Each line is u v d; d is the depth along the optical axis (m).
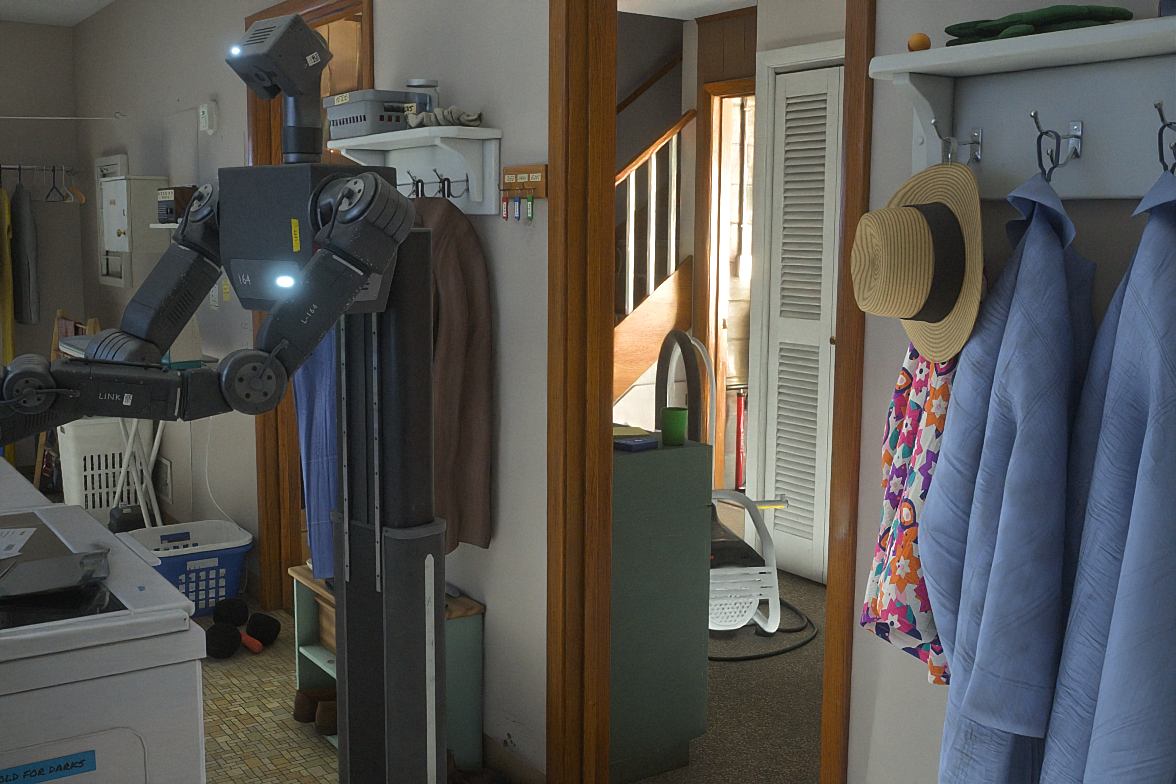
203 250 2.051
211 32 4.574
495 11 2.866
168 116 5.103
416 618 2.094
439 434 2.877
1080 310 1.613
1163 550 1.379
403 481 2.069
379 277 1.954
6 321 6.139
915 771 1.953
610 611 2.864
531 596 2.909
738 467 6.492
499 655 3.058
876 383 1.968
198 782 1.437
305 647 3.412
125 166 5.676
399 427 2.056
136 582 1.521
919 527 1.685
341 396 2.148
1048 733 1.546
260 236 1.934
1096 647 1.477
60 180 6.511
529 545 2.901
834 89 4.570
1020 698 1.531
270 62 1.850
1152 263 1.415
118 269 5.942
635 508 3.005
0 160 6.334
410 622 2.091
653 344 6.187
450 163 3.053
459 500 2.966
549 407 2.757
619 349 6.070
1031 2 1.684
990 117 1.729
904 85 1.733
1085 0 1.616
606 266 2.741
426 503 2.103
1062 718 1.514
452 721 3.083
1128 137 1.557
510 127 2.845
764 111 4.832
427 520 2.108
